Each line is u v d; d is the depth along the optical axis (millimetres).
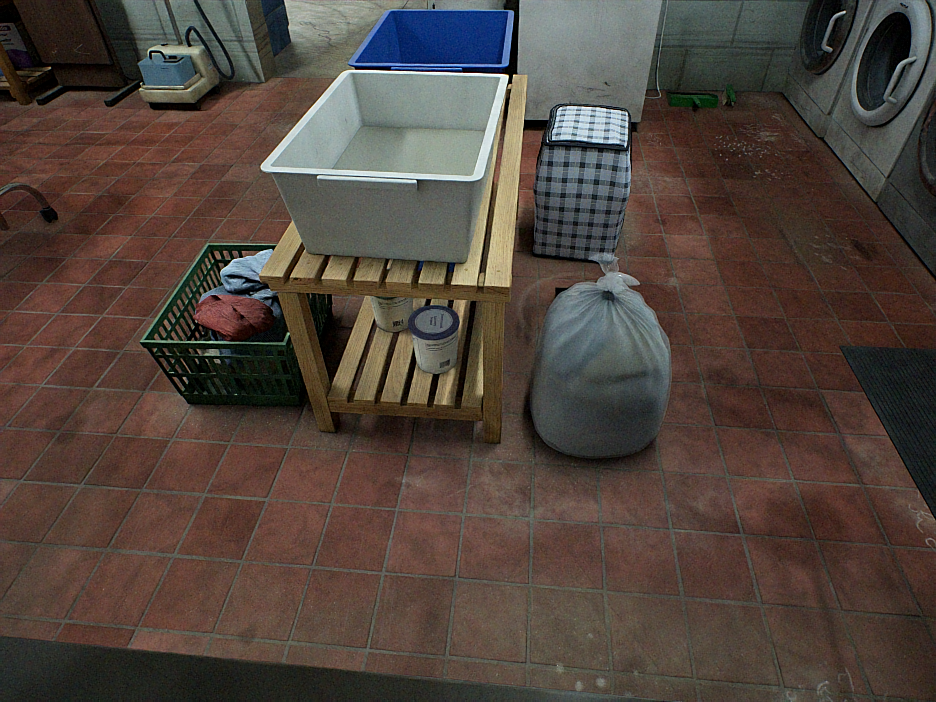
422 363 1471
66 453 1492
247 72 3448
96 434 1538
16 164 2719
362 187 1032
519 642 1141
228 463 1462
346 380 1472
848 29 2536
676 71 3230
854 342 1756
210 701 299
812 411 1561
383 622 1172
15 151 2824
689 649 1129
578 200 1914
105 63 3227
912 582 1218
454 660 1119
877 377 1641
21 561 1279
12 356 1761
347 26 4347
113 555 1286
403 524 1331
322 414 1479
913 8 2081
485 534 1311
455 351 1473
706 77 3237
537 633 1153
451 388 1447
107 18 3315
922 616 1169
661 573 1239
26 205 2435
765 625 1160
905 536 1294
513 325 1834
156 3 3237
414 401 1417
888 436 1499
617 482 1406
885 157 2271
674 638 1143
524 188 2486
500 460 1460
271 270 1167
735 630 1152
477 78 1400
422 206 1078
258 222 2313
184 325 1855
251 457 1474
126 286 2014
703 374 1667
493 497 1381
